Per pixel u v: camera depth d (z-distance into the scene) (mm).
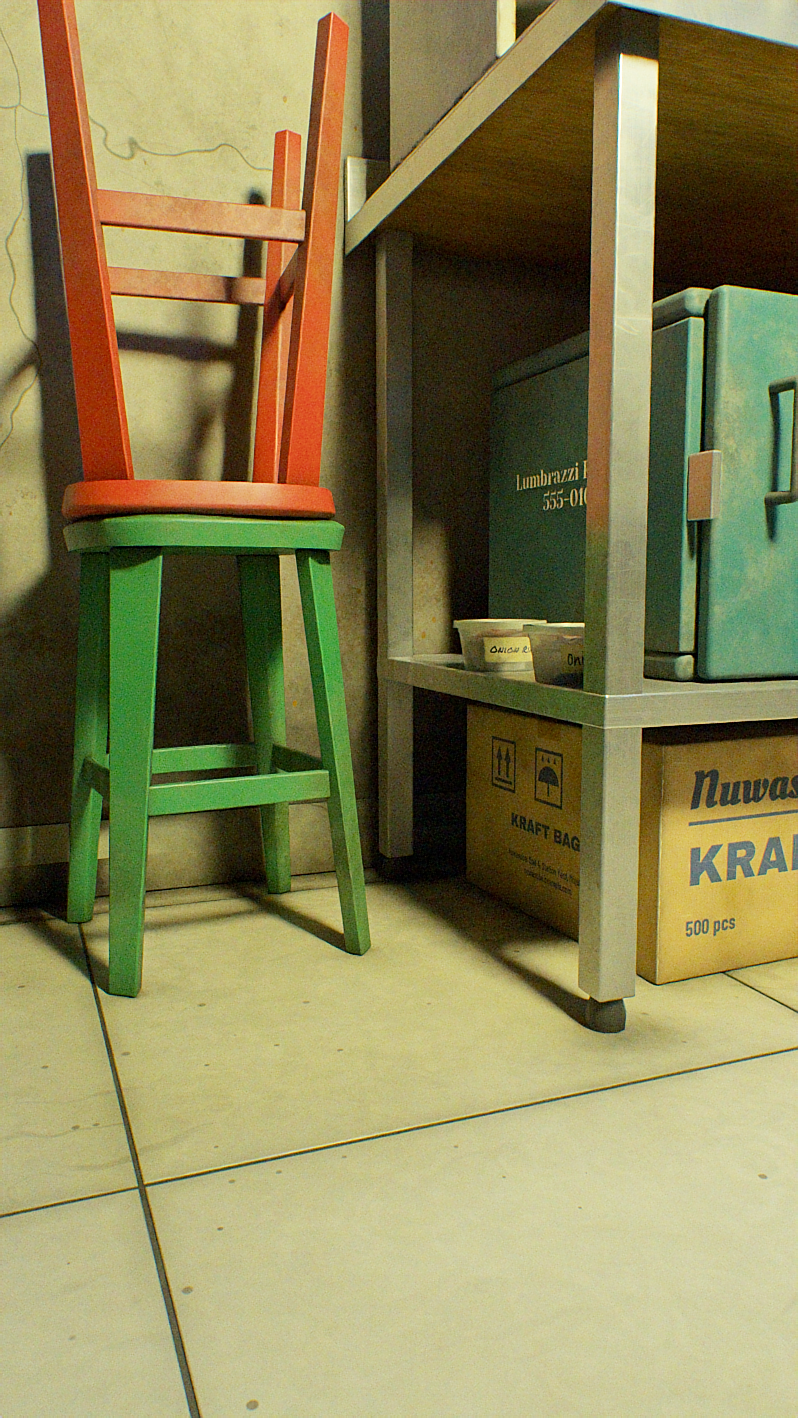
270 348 1181
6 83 1159
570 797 1118
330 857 1402
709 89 920
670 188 1146
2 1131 732
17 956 1083
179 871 1327
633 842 875
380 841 1386
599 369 836
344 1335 530
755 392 917
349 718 1393
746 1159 693
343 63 962
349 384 1343
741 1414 479
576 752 1103
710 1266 584
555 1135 725
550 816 1157
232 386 1288
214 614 1310
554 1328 535
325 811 1392
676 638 951
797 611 964
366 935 1094
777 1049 859
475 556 1436
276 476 1178
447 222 1250
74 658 1253
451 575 1426
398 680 1292
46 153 1181
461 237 1303
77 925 1184
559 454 1119
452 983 1006
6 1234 614
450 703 1446
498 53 963
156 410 1257
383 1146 711
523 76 869
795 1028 900
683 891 998
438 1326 537
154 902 1270
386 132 1325
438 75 1087
